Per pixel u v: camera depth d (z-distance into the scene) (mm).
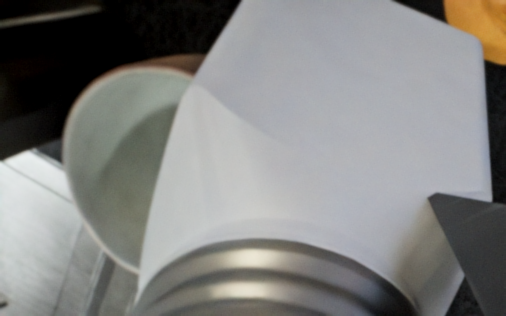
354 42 119
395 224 93
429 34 134
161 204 95
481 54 139
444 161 103
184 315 74
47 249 691
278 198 88
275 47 108
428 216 96
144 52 435
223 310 73
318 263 81
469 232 75
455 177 101
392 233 92
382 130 102
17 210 678
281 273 79
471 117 116
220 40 104
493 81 402
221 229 88
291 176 89
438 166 101
